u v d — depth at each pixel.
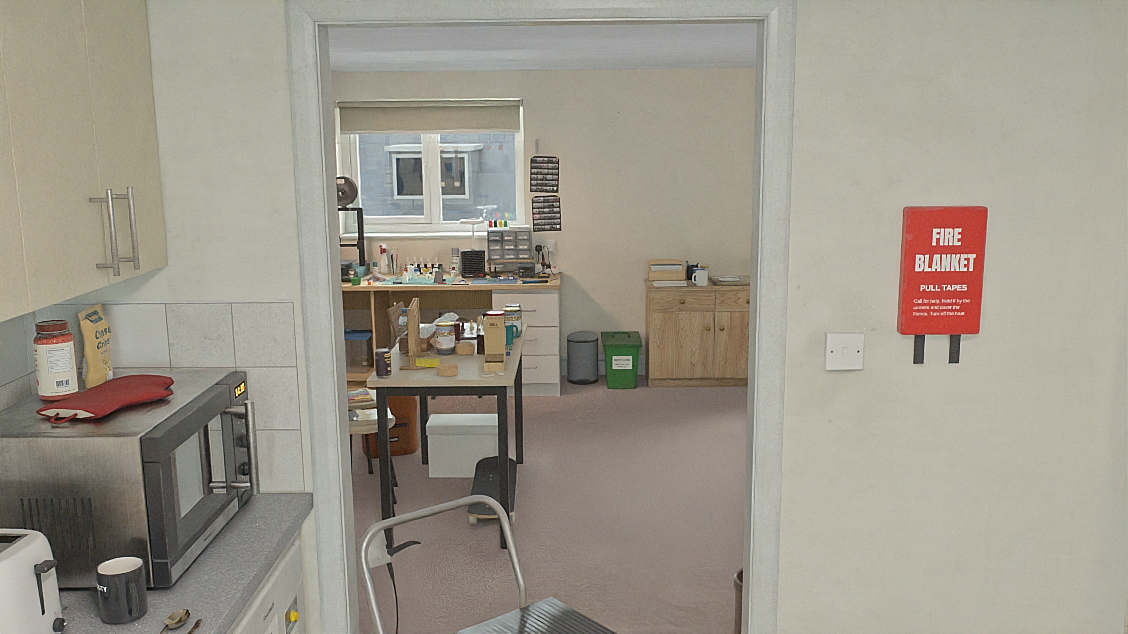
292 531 2.270
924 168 2.286
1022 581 2.472
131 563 1.856
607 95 6.967
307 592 2.501
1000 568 2.467
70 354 2.095
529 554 4.283
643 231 7.142
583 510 4.765
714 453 5.567
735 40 3.549
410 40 3.414
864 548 2.461
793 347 2.368
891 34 2.231
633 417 6.266
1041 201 2.297
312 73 2.251
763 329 2.349
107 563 1.838
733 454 5.547
